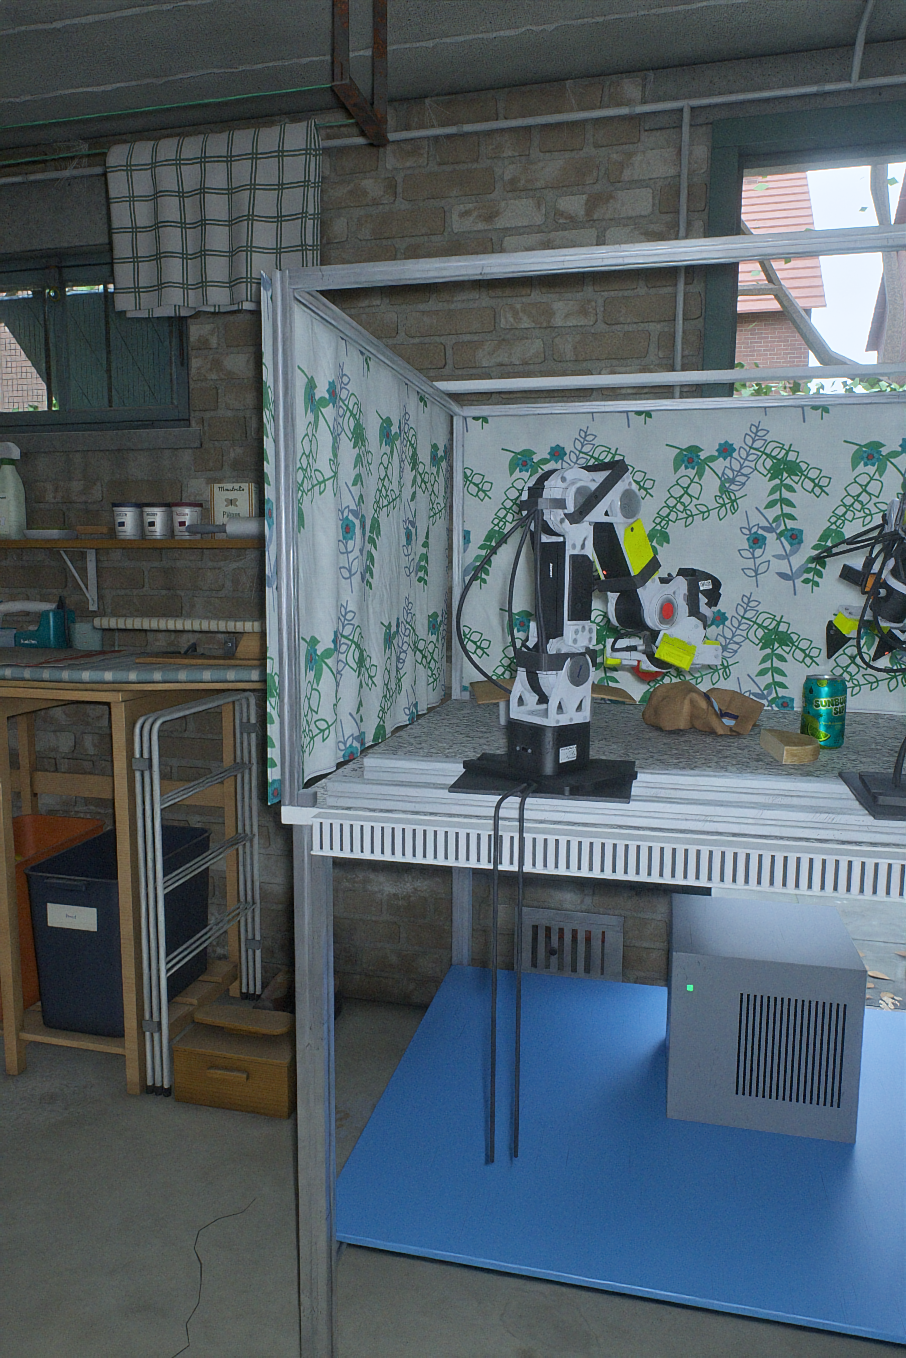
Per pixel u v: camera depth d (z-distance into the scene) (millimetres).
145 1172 1699
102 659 2060
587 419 1903
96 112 2141
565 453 1920
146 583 2389
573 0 1707
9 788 1959
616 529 1121
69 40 1846
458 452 1942
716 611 1896
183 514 2194
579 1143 1420
